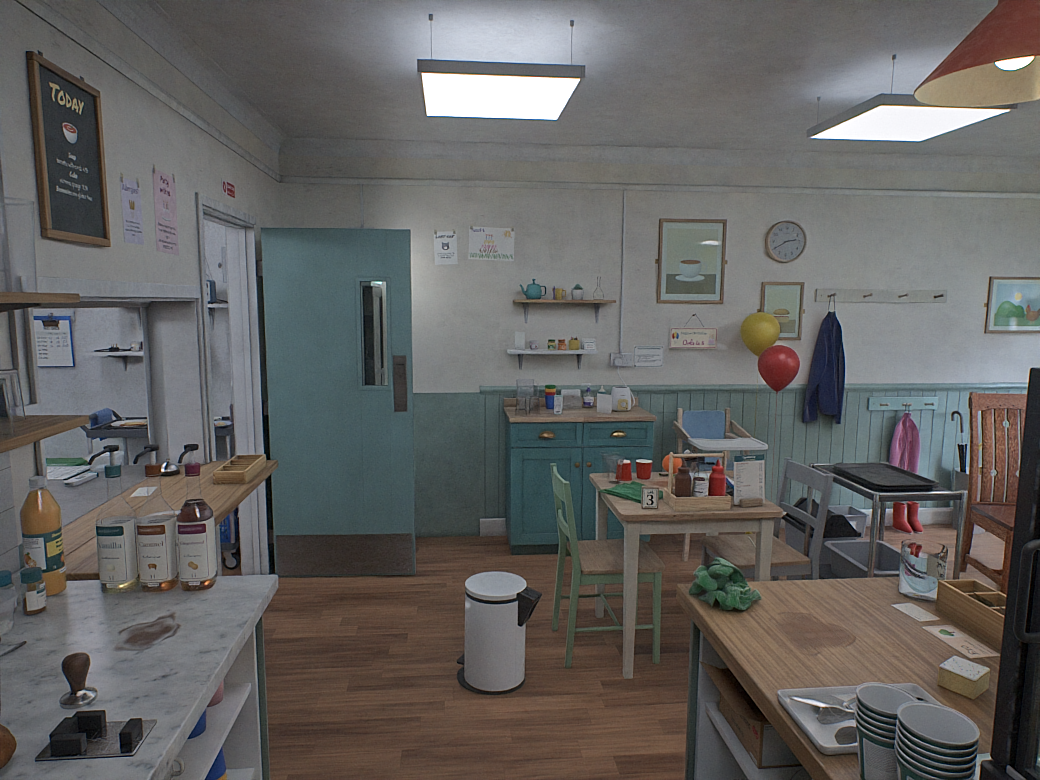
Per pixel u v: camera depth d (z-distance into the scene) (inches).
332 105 141.06
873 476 126.32
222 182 129.64
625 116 148.21
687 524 115.45
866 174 186.82
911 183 188.32
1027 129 157.38
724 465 116.47
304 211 174.44
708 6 92.94
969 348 196.22
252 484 106.67
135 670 52.72
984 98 49.22
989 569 153.77
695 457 116.18
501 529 189.60
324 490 157.89
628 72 119.82
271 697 111.98
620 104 139.24
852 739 42.91
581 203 180.67
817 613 61.24
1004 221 192.25
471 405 184.92
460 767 95.41
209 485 105.39
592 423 170.84
